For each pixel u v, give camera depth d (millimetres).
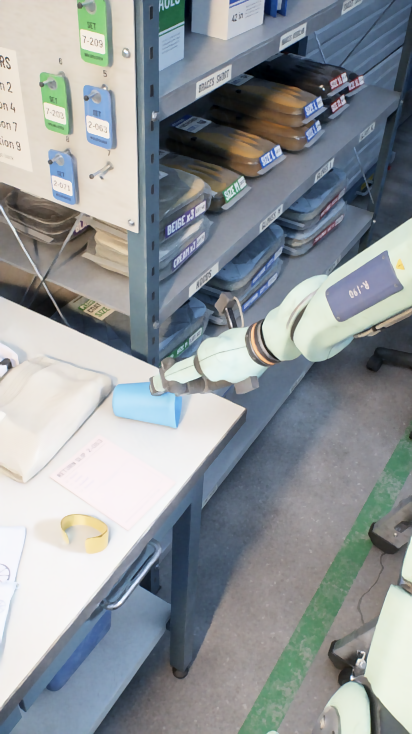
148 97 989
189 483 1025
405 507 1864
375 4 2857
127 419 1099
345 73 1887
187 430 1088
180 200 1294
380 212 3458
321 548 2011
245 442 2108
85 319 1616
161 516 976
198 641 1789
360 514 2104
